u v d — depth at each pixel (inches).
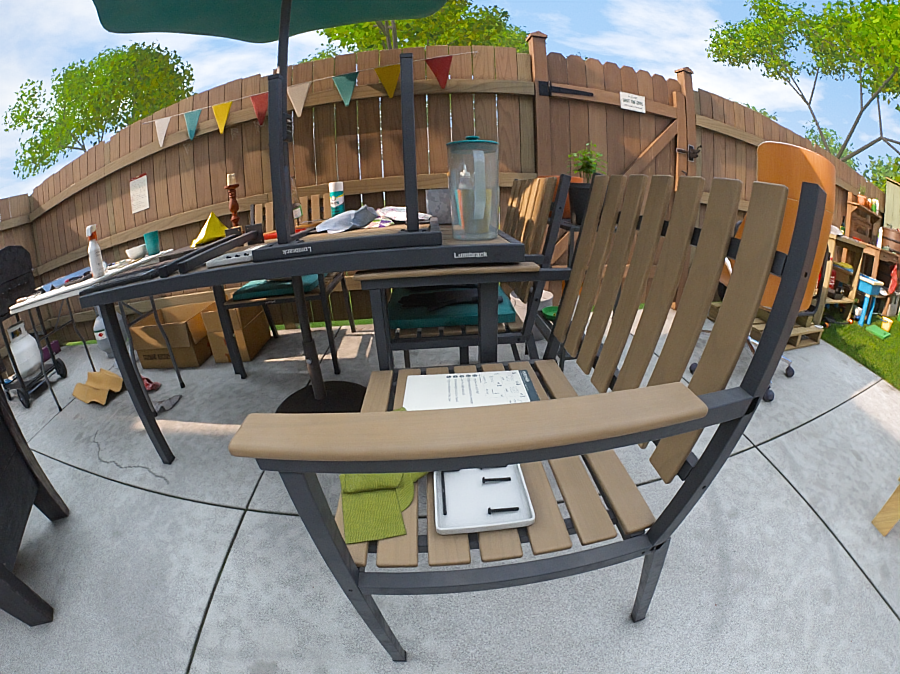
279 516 34.15
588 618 22.48
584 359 25.56
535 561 14.67
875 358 52.20
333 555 12.14
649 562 15.66
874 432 29.94
